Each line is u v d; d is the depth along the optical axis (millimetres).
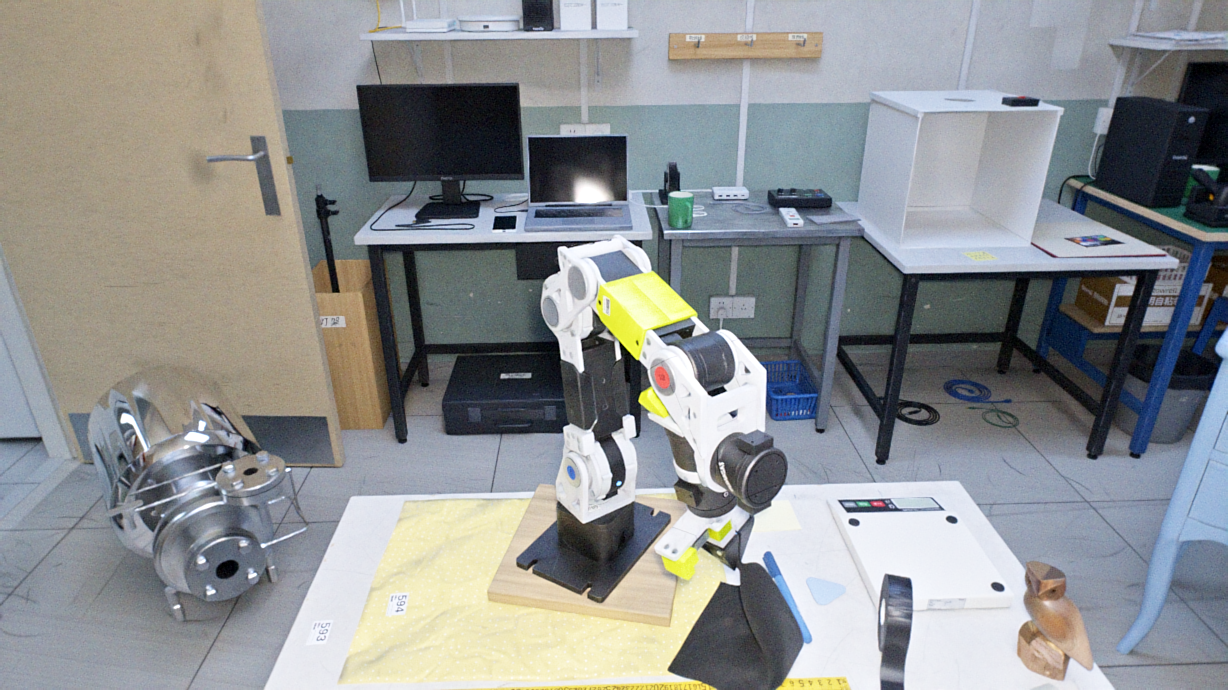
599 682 813
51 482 2445
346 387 2646
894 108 2319
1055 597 781
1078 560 2081
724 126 2676
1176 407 2518
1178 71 2633
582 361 849
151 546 1854
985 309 3008
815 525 1045
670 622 883
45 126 2060
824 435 2663
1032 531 2192
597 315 830
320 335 2319
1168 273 2662
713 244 2372
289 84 2570
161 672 1764
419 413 2820
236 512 1797
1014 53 2604
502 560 958
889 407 2401
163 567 1734
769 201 2620
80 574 2061
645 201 2780
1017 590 931
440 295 2909
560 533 958
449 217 2445
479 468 2497
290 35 2506
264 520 1846
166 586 2017
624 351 2992
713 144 2701
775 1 2511
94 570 2074
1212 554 2099
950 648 851
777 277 2922
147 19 1935
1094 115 2702
